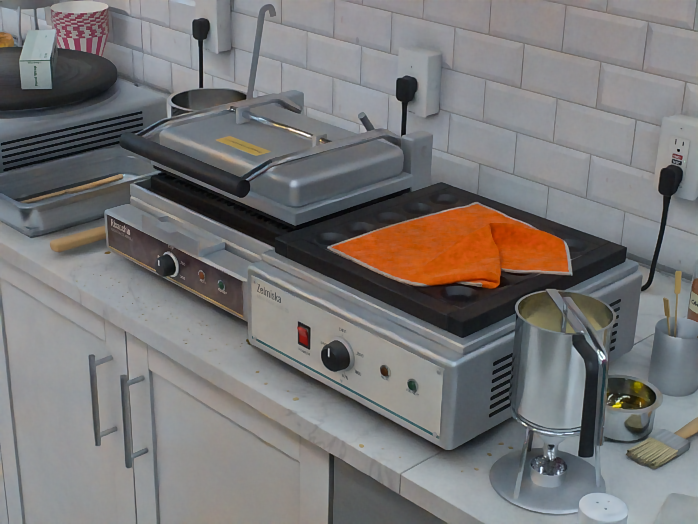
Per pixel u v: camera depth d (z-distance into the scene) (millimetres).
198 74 2701
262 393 1557
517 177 2110
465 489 1370
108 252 1958
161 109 2336
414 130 2257
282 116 1969
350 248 1556
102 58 2431
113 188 2075
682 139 1797
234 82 2619
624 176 1943
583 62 1942
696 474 1408
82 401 1992
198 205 1859
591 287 1527
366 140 1818
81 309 1895
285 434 1580
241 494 1711
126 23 2851
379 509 1477
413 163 1863
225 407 1668
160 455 1850
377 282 1468
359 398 1494
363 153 1806
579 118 1976
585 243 1595
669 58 1826
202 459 1763
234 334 1705
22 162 2155
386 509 1467
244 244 1736
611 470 1412
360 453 1440
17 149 2140
